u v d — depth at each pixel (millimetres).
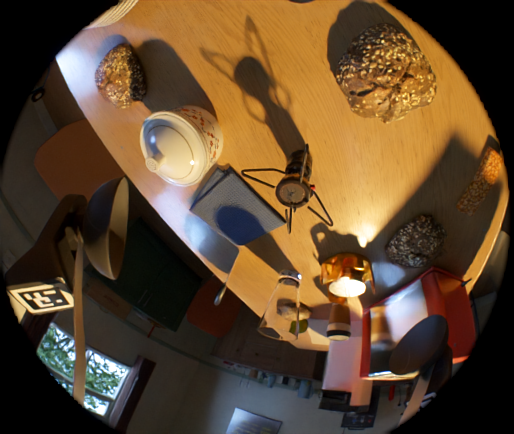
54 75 887
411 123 176
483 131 126
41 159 477
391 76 124
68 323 1235
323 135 227
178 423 1659
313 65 174
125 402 1235
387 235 297
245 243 415
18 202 1000
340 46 149
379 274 369
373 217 283
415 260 260
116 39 182
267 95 213
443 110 145
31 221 1124
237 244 423
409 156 203
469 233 227
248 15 148
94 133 647
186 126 190
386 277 369
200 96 235
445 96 133
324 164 253
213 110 245
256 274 508
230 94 224
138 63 204
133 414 1327
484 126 121
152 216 1799
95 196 51
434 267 293
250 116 238
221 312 1258
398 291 372
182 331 2401
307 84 191
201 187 351
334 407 467
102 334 1509
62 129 533
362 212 284
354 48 132
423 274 315
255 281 537
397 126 186
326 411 1325
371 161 228
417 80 121
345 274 333
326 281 332
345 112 199
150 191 405
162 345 2081
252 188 319
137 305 1606
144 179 384
